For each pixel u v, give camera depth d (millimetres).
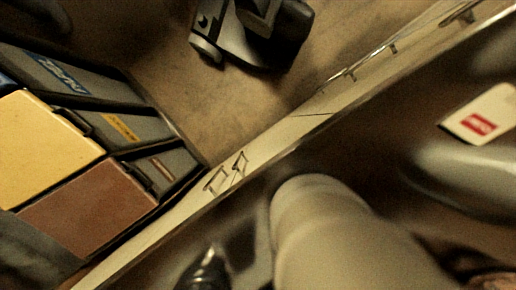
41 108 546
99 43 1035
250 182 230
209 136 1129
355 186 230
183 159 994
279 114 1096
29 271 616
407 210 235
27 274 612
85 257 638
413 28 672
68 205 602
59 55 791
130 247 553
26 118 552
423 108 210
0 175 582
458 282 250
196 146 1143
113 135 693
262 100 1080
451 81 205
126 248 587
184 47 1027
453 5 553
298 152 222
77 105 686
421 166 223
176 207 649
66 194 595
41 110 547
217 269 256
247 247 249
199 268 254
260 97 1076
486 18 206
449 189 228
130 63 1049
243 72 1048
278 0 679
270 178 229
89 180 587
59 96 617
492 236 238
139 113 981
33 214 606
